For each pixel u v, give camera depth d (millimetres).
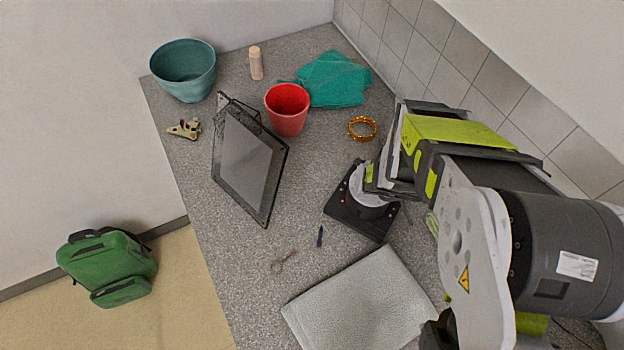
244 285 695
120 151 1179
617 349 153
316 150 873
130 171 1273
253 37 1073
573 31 204
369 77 962
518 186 198
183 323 1497
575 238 145
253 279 701
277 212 781
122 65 949
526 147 666
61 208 1257
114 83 979
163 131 890
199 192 801
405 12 826
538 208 153
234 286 693
